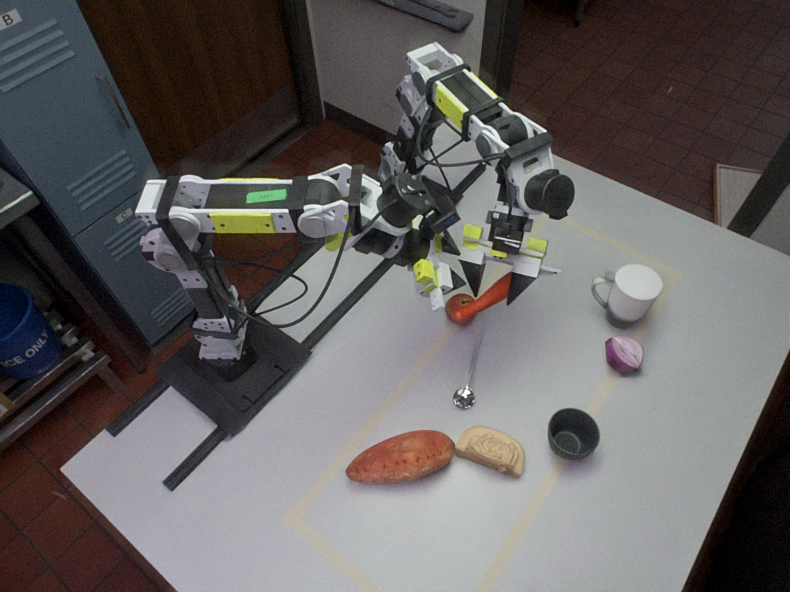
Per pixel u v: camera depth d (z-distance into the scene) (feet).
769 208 5.824
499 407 3.717
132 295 6.088
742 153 8.770
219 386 3.736
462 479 3.456
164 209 2.562
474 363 3.883
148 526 3.359
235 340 3.455
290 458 3.565
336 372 3.903
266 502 3.415
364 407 3.747
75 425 6.533
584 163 8.763
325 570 3.190
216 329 3.315
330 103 9.281
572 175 4.936
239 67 7.942
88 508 5.992
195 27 7.101
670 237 4.500
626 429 3.606
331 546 3.260
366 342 4.033
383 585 3.138
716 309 4.101
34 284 6.821
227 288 3.307
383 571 3.178
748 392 3.727
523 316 4.118
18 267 6.555
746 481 5.441
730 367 3.834
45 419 6.589
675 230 4.540
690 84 9.793
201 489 3.472
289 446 3.610
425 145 3.995
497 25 6.372
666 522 3.282
